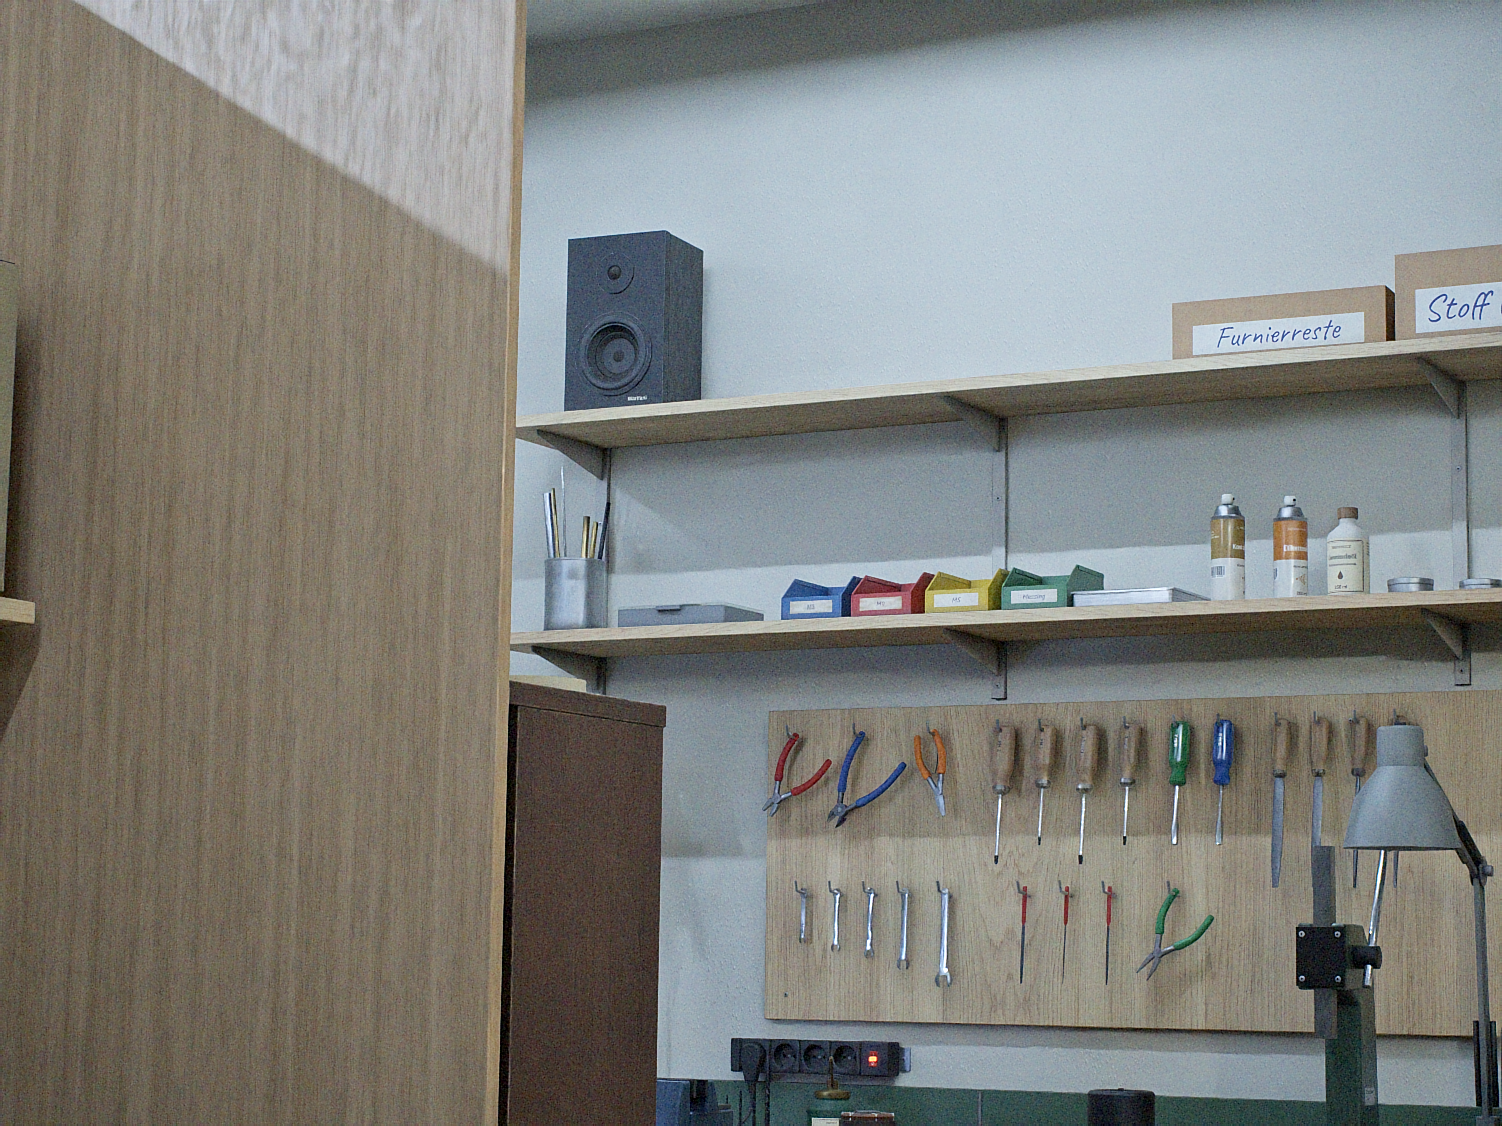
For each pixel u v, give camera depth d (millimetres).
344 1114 2460
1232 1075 4482
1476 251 4228
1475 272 4225
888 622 4568
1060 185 4799
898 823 4769
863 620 4588
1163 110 4731
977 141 4879
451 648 2468
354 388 2548
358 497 2532
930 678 4798
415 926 2451
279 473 2575
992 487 4776
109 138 2713
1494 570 4392
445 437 2498
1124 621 4433
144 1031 2568
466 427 2489
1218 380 4452
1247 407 4603
